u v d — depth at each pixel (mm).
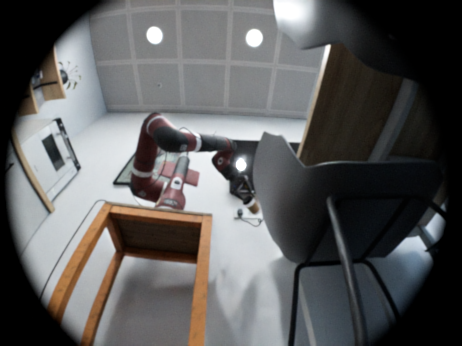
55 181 1236
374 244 571
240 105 2671
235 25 2074
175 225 783
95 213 1180
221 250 1031
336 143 672
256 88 2530
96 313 632
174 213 730
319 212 512
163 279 887
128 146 1888
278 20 505
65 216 1138
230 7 1954
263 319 770
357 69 517
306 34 394
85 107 2197
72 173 1412
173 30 2094
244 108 2697
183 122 2443
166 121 814
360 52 303
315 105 590
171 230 803
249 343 696
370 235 579
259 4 1932
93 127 2248
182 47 2215
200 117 2614
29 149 993
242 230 1143
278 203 603
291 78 2444
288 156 545
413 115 594
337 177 455
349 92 561
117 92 2523
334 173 452
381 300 766
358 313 211
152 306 786
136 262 945
